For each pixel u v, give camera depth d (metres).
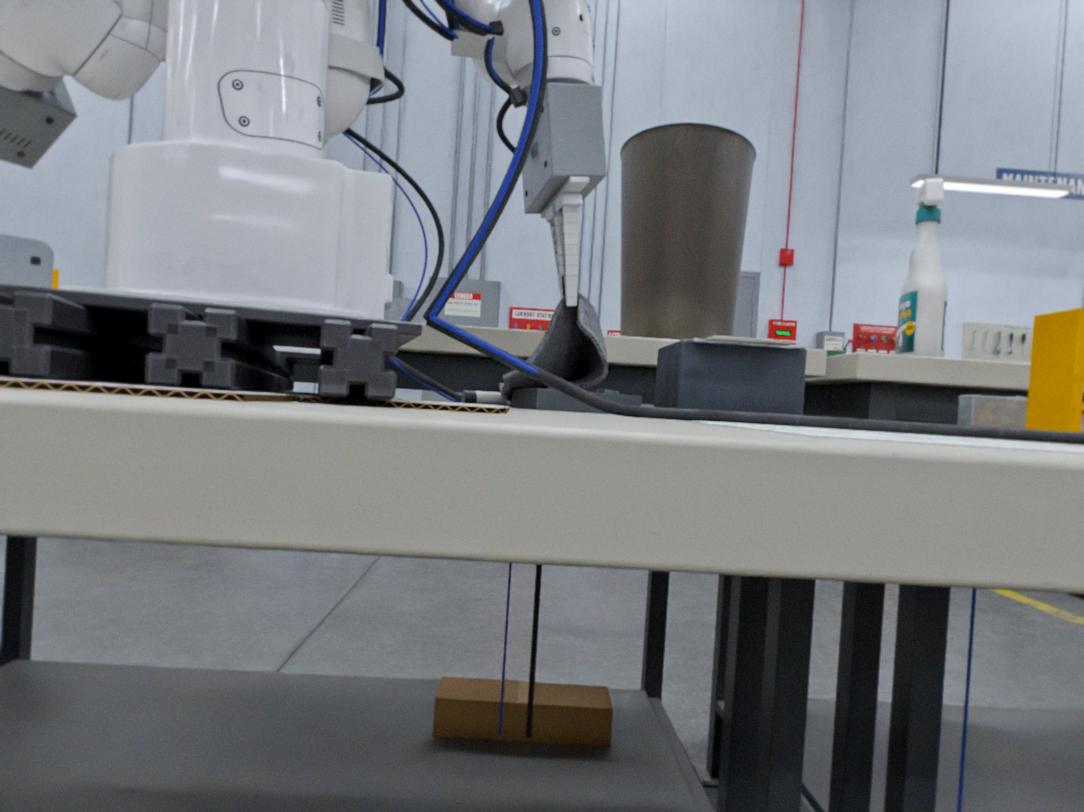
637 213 1.000
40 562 2.977
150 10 0.603
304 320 0.305
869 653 0.953
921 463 0.176
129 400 0.172
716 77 6.243
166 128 0.348
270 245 0.324
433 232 6.174
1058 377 0.684
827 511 0.175
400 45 6.144
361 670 2.032
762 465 0.175
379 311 0.345
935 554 0.176
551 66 0.654
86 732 1.187
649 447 0.174
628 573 3.449
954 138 6.325
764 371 0.649
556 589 3.063
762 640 0.947
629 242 1.022
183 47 0.341
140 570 2.950
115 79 0.602
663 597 1.528
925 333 0.979
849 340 6.129
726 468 0.174
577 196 0.663
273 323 0.305
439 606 2.705
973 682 2.246
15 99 0.618
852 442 0.202
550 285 6.216
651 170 0.973
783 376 0.650
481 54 0.682
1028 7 6.333
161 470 0.169
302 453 0.171
